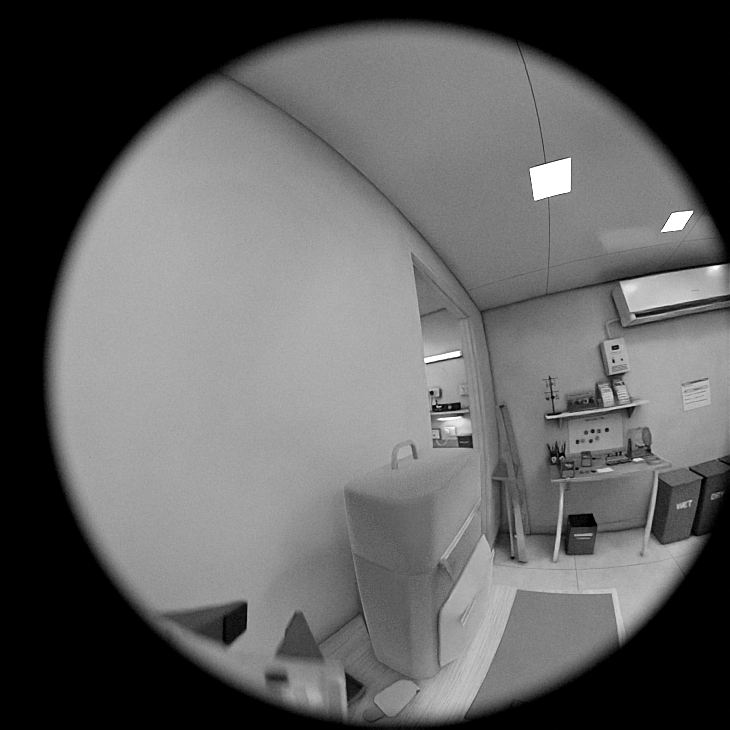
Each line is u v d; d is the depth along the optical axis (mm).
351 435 420
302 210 381
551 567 983
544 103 270
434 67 232
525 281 1447
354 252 517
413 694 105
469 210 822
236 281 263
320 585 271
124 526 89
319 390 375
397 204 790
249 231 279
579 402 1399
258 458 260
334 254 453
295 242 363
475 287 1560
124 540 82
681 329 853
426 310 2289
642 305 969
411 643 159
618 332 1245
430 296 1979
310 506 309
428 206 807
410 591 177
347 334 457
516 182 630
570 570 874
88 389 89
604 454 1234
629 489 1041
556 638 148
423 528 194
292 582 236
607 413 1272
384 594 192
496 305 1889
